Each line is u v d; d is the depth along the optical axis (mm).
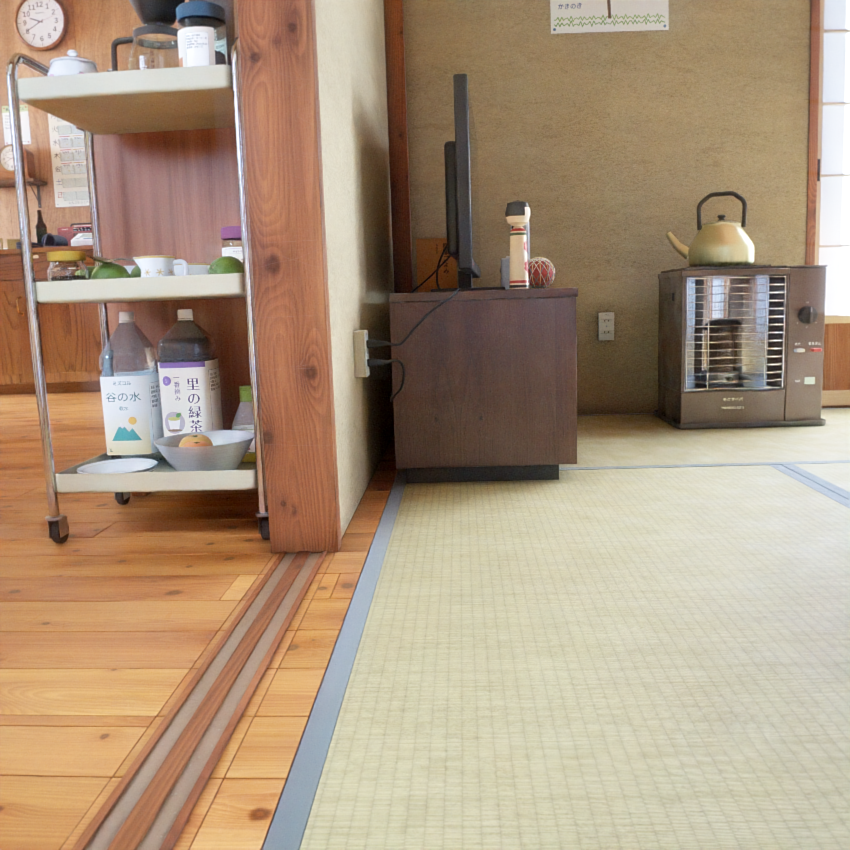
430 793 656
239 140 1275
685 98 2585
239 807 644
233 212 1632
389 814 630
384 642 958
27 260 1321
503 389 1732
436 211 2675
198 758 717
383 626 1006
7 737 759
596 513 1498
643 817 614
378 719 779
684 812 618
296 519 1307
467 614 1035
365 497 1684
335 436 1316
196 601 1111
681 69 2571
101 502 1713
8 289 4084
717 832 592
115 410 1538
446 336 1719
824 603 1023
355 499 1581
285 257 1240
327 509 1302
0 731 770
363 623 1016
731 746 707
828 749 694
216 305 1664
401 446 1761
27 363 4142
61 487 1382
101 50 4255
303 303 1251
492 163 2643
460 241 1821
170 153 1618
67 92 1274
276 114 1206
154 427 1560
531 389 1730
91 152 1559
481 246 2688
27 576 1237
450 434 1753
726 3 2532
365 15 1981
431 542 1353
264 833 611
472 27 2576
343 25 1573
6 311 4111
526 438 1747
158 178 1627
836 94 2617
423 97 2618
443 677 863
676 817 612
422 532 1413
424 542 1354
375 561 1261
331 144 1387
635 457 2004
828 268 2709
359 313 1721
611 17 2551
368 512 1562
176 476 1370
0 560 1322
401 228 2630
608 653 906
